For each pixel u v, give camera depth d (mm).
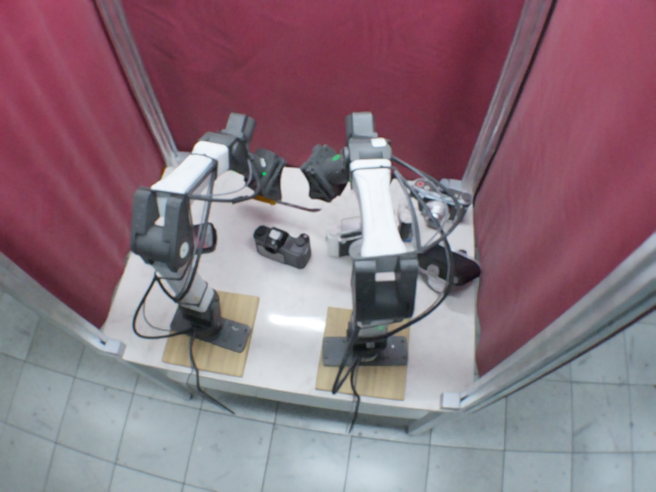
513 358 653
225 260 1155
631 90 447
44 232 800
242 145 875
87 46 832
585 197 569
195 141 1272
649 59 405
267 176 988
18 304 1834
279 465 1516
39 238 780
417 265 605
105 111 963
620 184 480
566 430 1542
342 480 1487
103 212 1015
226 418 1603
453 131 1091
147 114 1121
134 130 1106
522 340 747
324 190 893
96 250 1001
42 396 1619
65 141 830
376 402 967
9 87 639
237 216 1224
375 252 618
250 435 1572
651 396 1580
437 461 1512
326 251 1165
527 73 864
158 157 1283
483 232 1114
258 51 962
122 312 1080
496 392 740
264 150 1014
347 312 1061
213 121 1191
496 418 1584
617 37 483
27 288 714
